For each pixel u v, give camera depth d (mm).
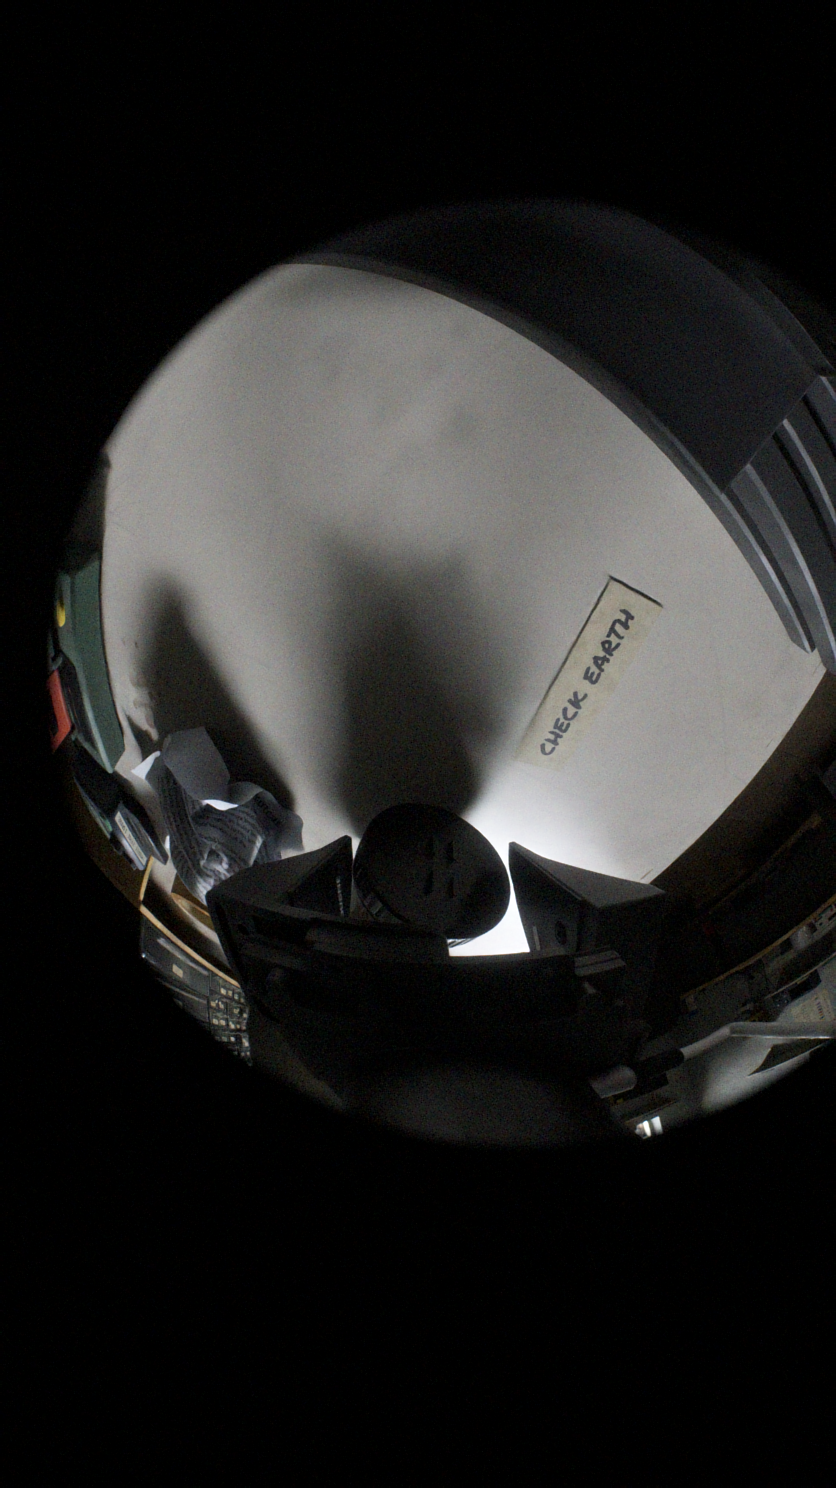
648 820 186
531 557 111
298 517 92
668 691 144
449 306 64
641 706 145
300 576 102
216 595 96
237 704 119
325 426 79
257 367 57
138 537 71
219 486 78
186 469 68
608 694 139
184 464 66
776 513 71
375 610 112
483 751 145
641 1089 890
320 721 128
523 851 129
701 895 1892
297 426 77
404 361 73
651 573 119
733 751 171
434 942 57
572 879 97
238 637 106
